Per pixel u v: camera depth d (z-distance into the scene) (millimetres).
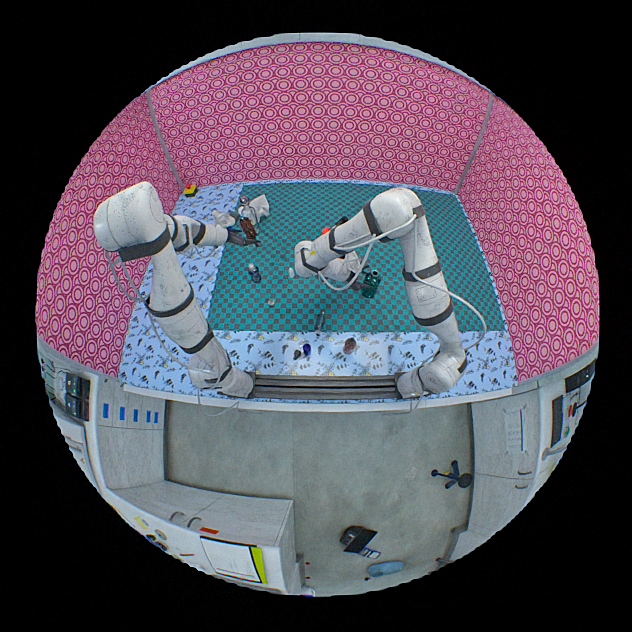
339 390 841
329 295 1041
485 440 1293
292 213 1249
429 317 486
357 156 1225
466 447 1519
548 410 797
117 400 1036
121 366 896
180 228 480
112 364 845
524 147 604
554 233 603
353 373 906
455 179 1285
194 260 1128
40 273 342
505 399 1165
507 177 835
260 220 1230
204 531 689
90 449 703
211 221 1240
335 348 947
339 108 946
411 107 888
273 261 1116
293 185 1355
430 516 1298
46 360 764
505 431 1104
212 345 496
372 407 855
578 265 478
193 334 432
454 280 1080
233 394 736
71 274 579
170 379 884
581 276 466
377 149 1170
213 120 958
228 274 1089
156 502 842
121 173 761
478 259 1140
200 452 1524
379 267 1103
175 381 882
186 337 424
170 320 383
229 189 1358
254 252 1139
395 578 978
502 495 900
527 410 944
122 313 934
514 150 697
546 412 794
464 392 863
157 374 890
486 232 1115
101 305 785
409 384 722
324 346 950
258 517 975
